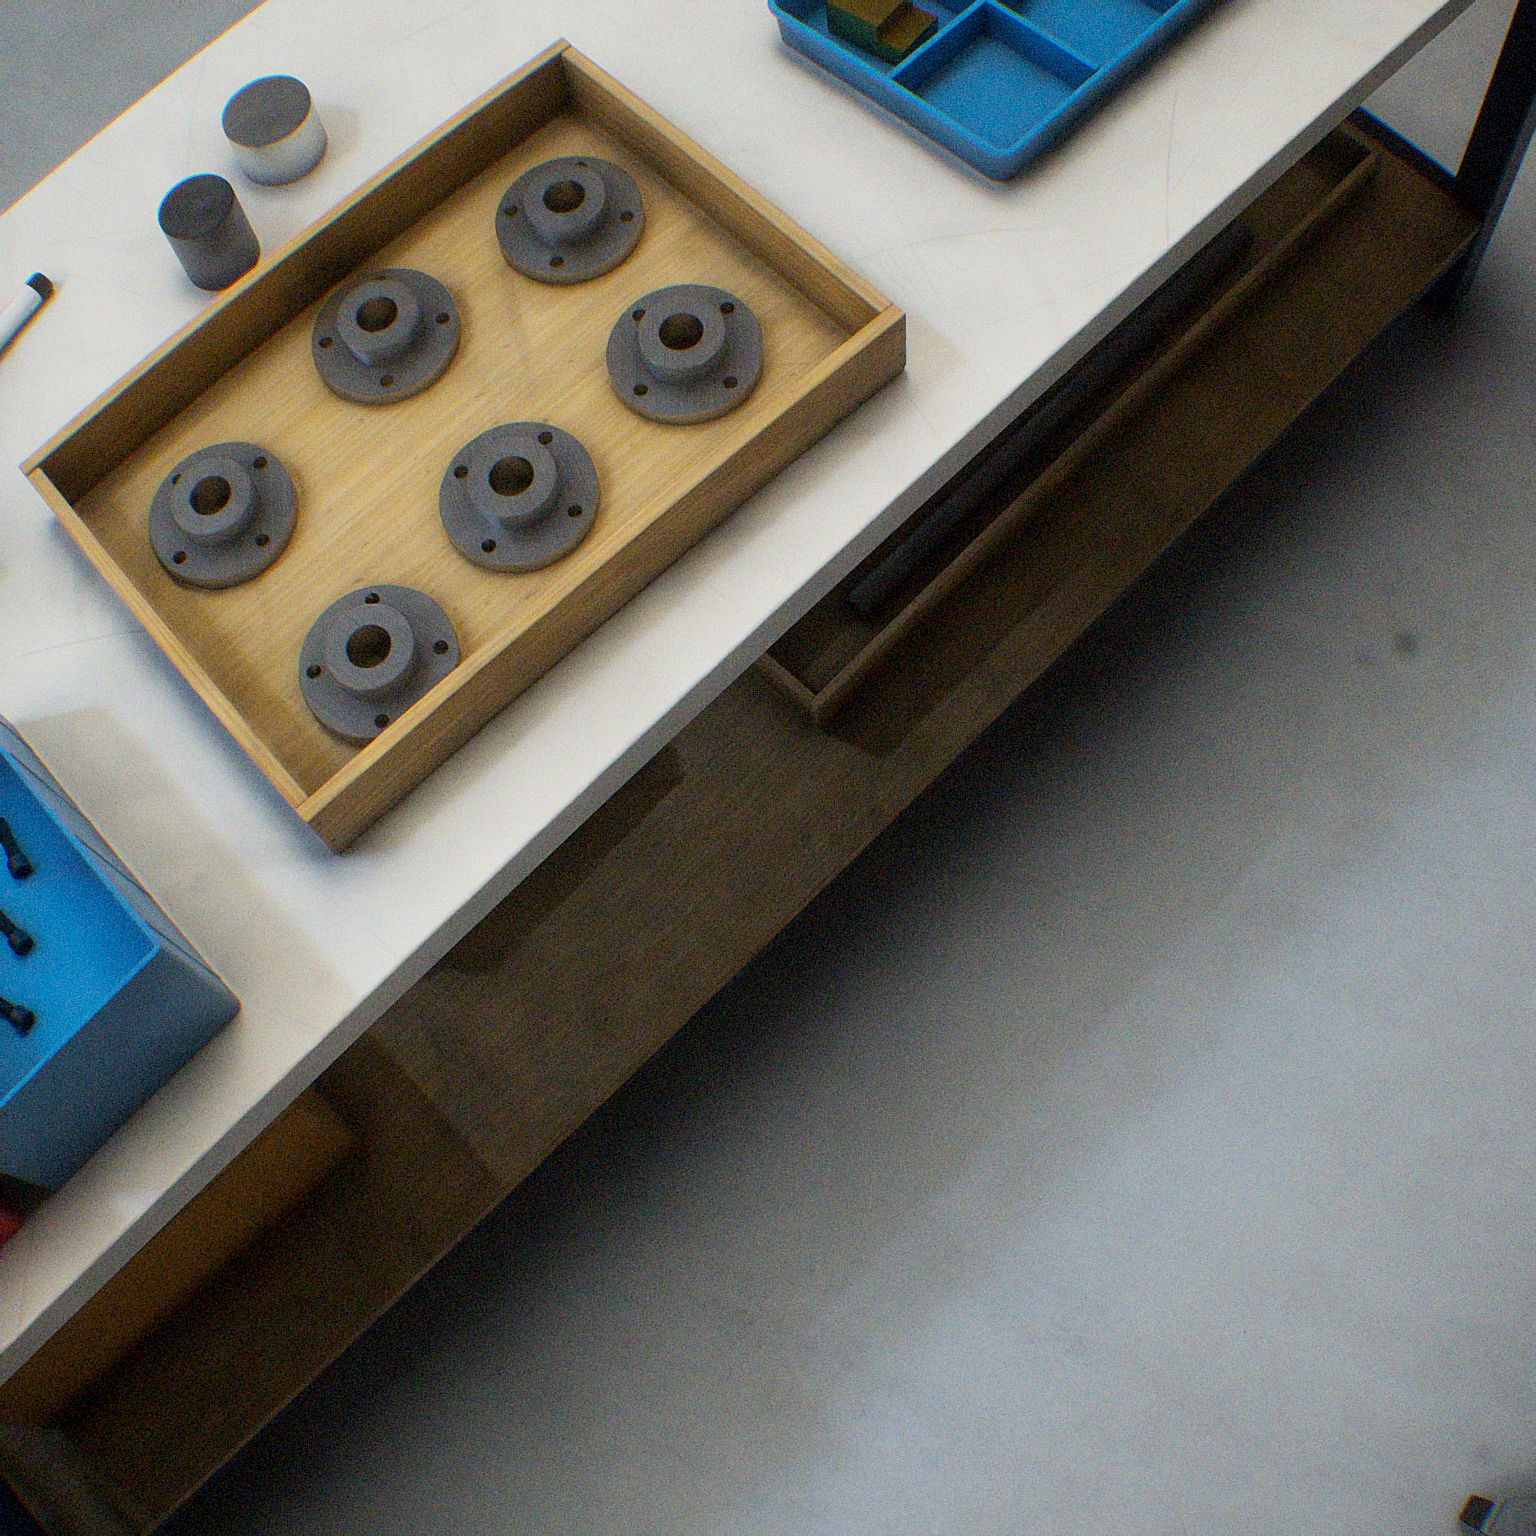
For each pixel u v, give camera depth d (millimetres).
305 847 1014
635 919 1677
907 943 1859
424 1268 1590
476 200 1140
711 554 1053
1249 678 1924
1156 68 1149
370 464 1082
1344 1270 1724
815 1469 1701
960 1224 1767
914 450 1066
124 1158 964
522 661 1003
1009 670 1729
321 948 995
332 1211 1609
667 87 1166
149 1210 958
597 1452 1718
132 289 1146
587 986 1660
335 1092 1644
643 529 995
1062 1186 1772
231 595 1061
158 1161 962
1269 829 1871
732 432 1072
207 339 1073
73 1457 1547
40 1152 913
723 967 1658
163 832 1023
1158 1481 1673
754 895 1677
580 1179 1805
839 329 1090
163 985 897
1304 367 1814
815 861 1683
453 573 1055
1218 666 1931
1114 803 1891
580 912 1683
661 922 1675
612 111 1115
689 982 1656
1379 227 1865
